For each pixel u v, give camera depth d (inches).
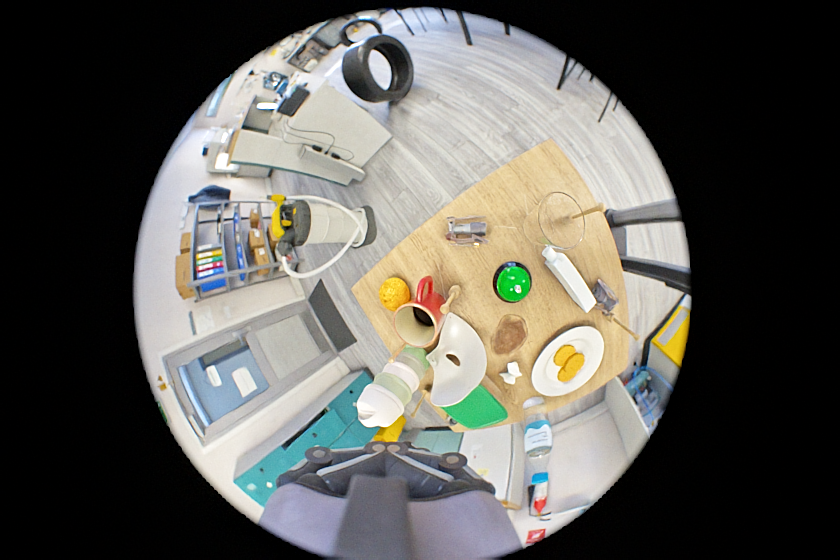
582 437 18.90
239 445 15.15
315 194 54.98
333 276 59.90
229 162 11.39
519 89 14.66
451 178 33.79
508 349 10.89
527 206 8.04
